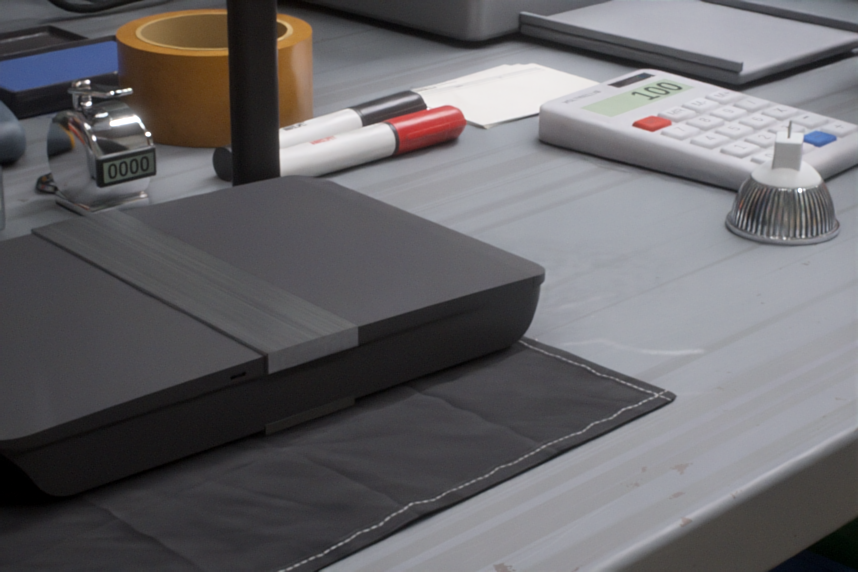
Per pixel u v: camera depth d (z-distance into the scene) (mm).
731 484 611
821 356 708
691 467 622
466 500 600
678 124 927
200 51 938
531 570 559
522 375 686
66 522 581
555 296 763
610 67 1099
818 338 724
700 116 940
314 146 897
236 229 743
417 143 937
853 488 658
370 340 659
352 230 745
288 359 632
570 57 1120
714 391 678
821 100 1036
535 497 602
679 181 903
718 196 882
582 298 761
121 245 721
